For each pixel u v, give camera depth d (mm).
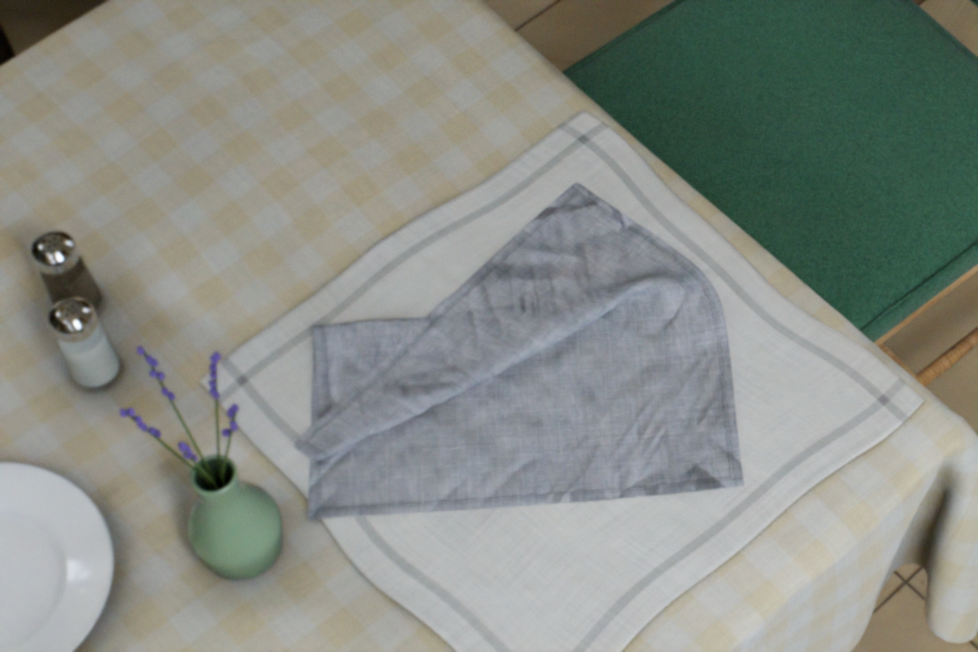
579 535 1551
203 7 1807
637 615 1518
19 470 1536
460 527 1549
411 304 1653
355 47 1793
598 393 1617
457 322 1640
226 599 1510
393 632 1503
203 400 1598
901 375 1645
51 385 1597
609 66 2140
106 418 1584
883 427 1616
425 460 1577
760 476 1587
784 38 2170
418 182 1720
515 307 1646
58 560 1510
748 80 2142
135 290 1648
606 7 2807
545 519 1557
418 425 1593
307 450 1570
